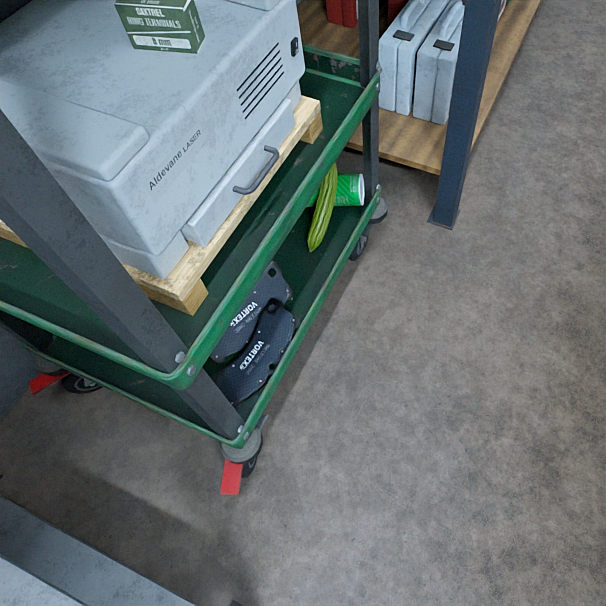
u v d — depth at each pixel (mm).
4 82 497
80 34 571
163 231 543
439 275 1209
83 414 1037
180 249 609
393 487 962
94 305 436
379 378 1075
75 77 532
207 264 630
